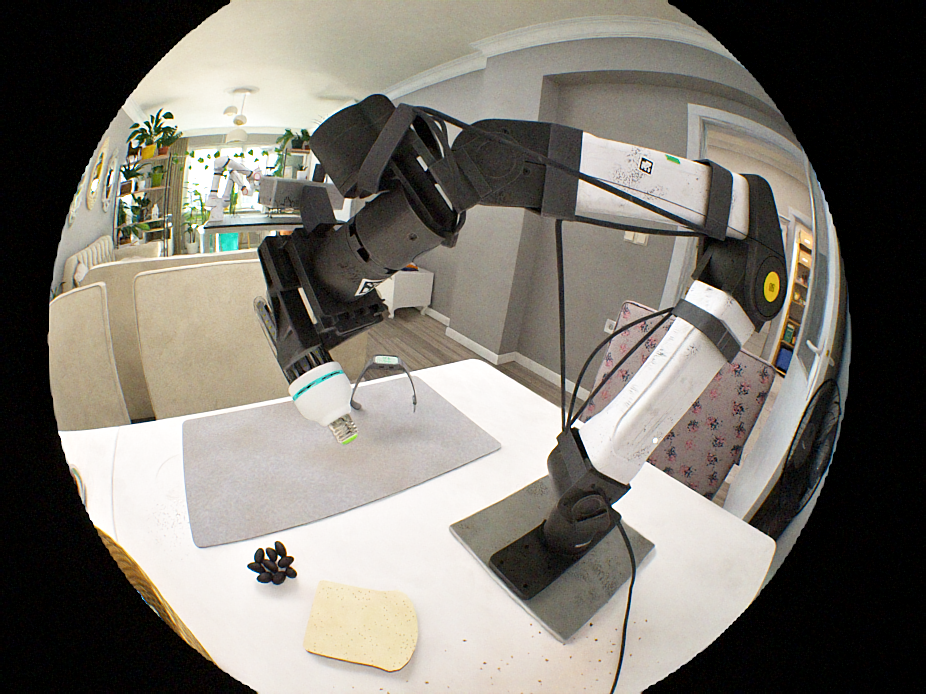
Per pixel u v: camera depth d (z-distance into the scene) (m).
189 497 0.321
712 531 0.357
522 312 2.650
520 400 0.706
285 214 3.599
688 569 0.300
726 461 0.594
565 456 0.314
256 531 0.315
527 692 0.172
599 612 0.266
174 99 2.421
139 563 0.179
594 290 2.141
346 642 0.209
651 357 0.282
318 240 0.273
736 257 0.213
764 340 2.145
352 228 0.238
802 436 0.448
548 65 1.798
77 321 0.398
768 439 0.998
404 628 0.237
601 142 0.187
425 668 0.204
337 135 0.194
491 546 0.352
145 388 1.150
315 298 0.250
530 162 0.191
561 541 0.325
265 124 5.221
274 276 0.248
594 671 0.185
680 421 0.708
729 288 0.211
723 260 0.230
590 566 0.323
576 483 0.280
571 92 1.930
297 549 0.312
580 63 1.607
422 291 3.403
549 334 2.492
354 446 0.500
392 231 0.218
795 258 2.891
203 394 0.684
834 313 0.446
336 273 0.248
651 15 0.908
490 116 2.325
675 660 0.146
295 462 0.441
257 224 2.318
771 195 0.161
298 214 3.682
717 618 0.185
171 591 0.179
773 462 0.737
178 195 4.901
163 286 0.570
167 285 0.577
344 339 0.335
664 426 0.265
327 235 0.284
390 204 0.212
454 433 0.569
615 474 0.275
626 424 0.270
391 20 1.767
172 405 0.633
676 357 0.250
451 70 2.724
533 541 0.351
